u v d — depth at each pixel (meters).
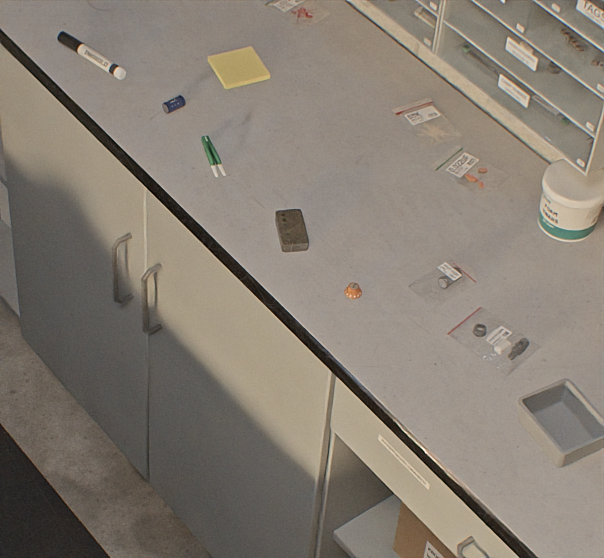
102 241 2.671
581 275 2.286
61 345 3.063
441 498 2.120
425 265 2.289
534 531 1.994
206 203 2.358
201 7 2.662
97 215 2.640
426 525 2.187
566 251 2.316
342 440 2.362
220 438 2.632
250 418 2.500
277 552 2.649
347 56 2.590
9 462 3.132
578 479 2.049
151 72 2.549
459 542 2.133
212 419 2.625
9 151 2.836
